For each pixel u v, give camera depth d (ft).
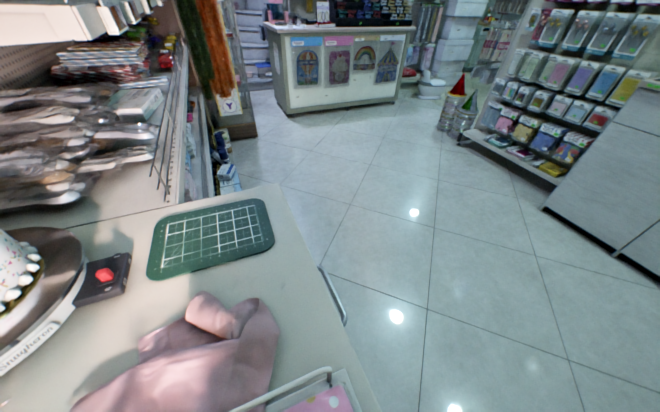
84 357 0.848
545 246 5.035
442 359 3.404
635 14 4.582
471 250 4.894
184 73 3.665
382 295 4.100
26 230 1.096
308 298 1.038
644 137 4.089
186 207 1.441
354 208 5.739
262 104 10.750
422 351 3.473
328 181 6.526
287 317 0.974
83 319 0.944
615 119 4.343
